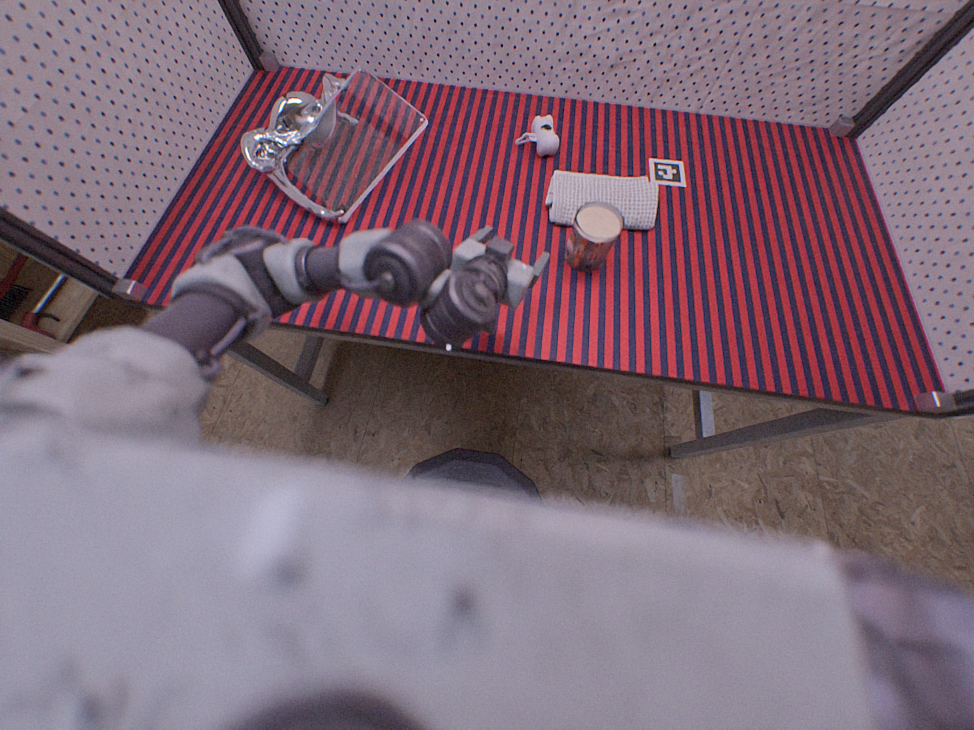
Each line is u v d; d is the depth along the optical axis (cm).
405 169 72.4
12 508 9.1
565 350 58.0
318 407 134.0
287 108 65.7
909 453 131.9
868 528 122.0
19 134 46.6
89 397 18.7
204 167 71.5
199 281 33.4
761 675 8.1
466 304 35.6
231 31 75.9
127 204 60.6
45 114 48.8
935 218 61.4
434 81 82.4
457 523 9.2
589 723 7.7
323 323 59.0
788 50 68.1
